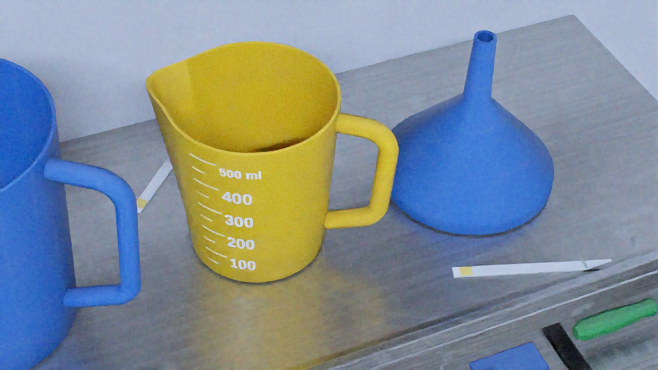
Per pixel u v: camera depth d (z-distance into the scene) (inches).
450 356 23.54
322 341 23.06
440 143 25.22
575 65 30.06
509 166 25.20
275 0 27.34
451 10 30.04
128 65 26.86
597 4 32.29
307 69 23.48
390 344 22.46
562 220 25.78
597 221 25.78
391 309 23.72
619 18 33.12
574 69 29.93
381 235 25.29
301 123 24.55
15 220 19.28
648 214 25.99
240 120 24.83
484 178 25.01
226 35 27.46
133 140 27.43
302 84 23.84
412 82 29.35
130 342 22.92
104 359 22.59
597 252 25.07
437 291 24.12
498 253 24.98
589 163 27.22
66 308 22.49
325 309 23.68
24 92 21.30
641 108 28.81
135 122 28.18
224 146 25.12
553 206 26.11
